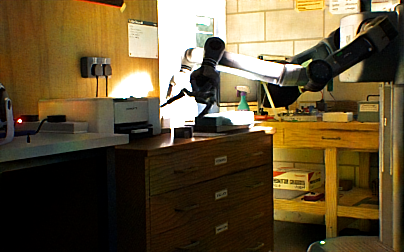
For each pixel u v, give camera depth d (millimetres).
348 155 4437
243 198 2519
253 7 4721
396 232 2832
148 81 3004
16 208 2231
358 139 3669
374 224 4382
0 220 2263
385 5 4234
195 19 6493
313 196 3898
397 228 2825
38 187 2171
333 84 4453
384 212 2947
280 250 3905
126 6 2847
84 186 2066
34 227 2194
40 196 2169
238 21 4794
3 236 2277
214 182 2313
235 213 2463
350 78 2789
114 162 1888
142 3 2950
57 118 1947
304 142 3838
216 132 2515
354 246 2989
